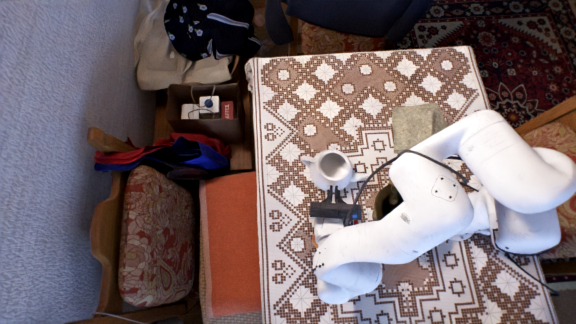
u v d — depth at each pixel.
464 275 0.949
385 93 1.153
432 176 0.509
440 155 0.539
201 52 1.319
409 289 0.936
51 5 0.854
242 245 1.174
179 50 1.341
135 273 0.830
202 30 1.335
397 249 0.559
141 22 1.416
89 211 0.966
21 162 0.719
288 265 0.959
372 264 0.688
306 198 1.026
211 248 1.158
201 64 1.340
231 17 1.361
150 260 0.879
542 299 0.923
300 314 0.915
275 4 1.295
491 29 2.174
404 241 0.544
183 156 1.112
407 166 0.530
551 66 2.076
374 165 1.063
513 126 1.935
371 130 1.104
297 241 0.981
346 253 0.609
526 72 2.061
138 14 1.415
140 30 1.380
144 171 0.934
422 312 0.917
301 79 1.173
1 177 0.665
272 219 1.004
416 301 0.926
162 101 1.499
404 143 1.053
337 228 0.830
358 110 1.131
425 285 0.940
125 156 0.914
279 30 1.393
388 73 1.180
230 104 1.308
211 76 1.313
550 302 0.922
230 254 1.159
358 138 1.095
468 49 1.216
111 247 0.849
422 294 0.932
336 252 0.624
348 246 0.611
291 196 1.028
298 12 1.262
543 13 2.219
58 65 0.867
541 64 2.081
